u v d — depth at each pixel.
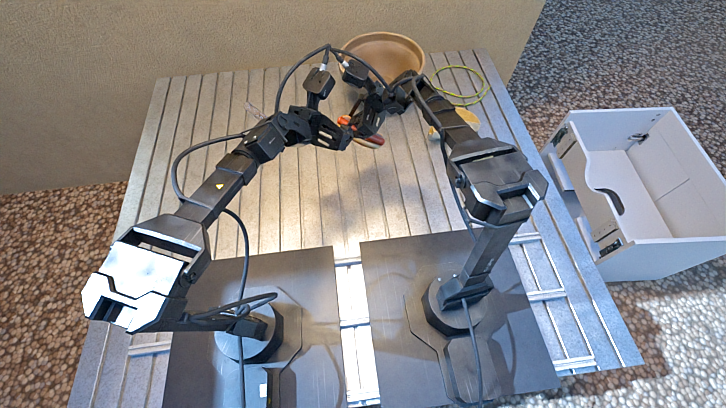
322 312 0.767
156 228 0.393
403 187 0.969
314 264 0.826
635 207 1.520
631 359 0.734
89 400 0.706
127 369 0.744
